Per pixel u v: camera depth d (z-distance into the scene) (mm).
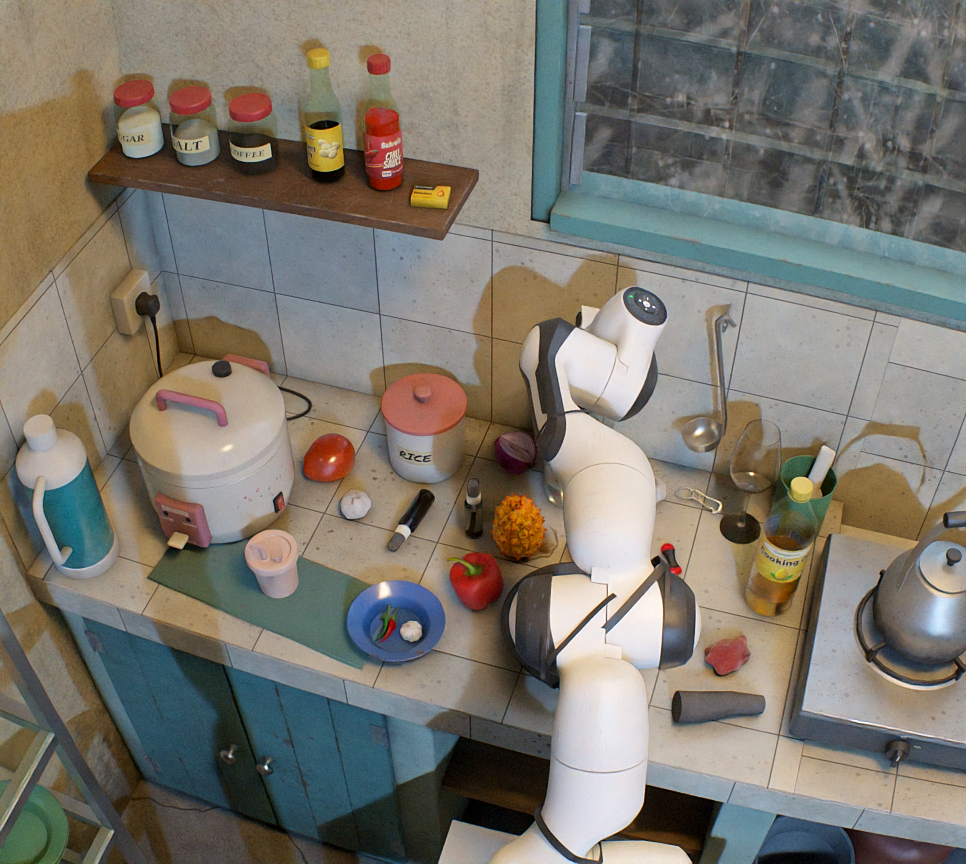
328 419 2116
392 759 1946
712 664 1724
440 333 1996
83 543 1801
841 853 2058
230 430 1786
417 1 1571
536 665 1311
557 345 1544
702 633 1785
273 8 1646
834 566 1757
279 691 1870
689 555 1894
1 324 1664
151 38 1748
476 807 2369
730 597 1833
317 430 2097
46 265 1747
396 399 1955
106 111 1800
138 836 2349
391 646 1766
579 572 1817
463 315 1952
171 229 2024
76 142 1741
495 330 1952
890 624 1581
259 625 1794
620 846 1324
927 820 1539
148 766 2384
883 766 1603
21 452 1716
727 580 1857
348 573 1872
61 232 1766
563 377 1503
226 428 1787
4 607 1818
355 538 1923
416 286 1939
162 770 2321
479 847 1712
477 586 1772
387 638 1772
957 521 1463
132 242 1979
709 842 1833
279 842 2355
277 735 1995
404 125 1728
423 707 1717
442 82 1654
